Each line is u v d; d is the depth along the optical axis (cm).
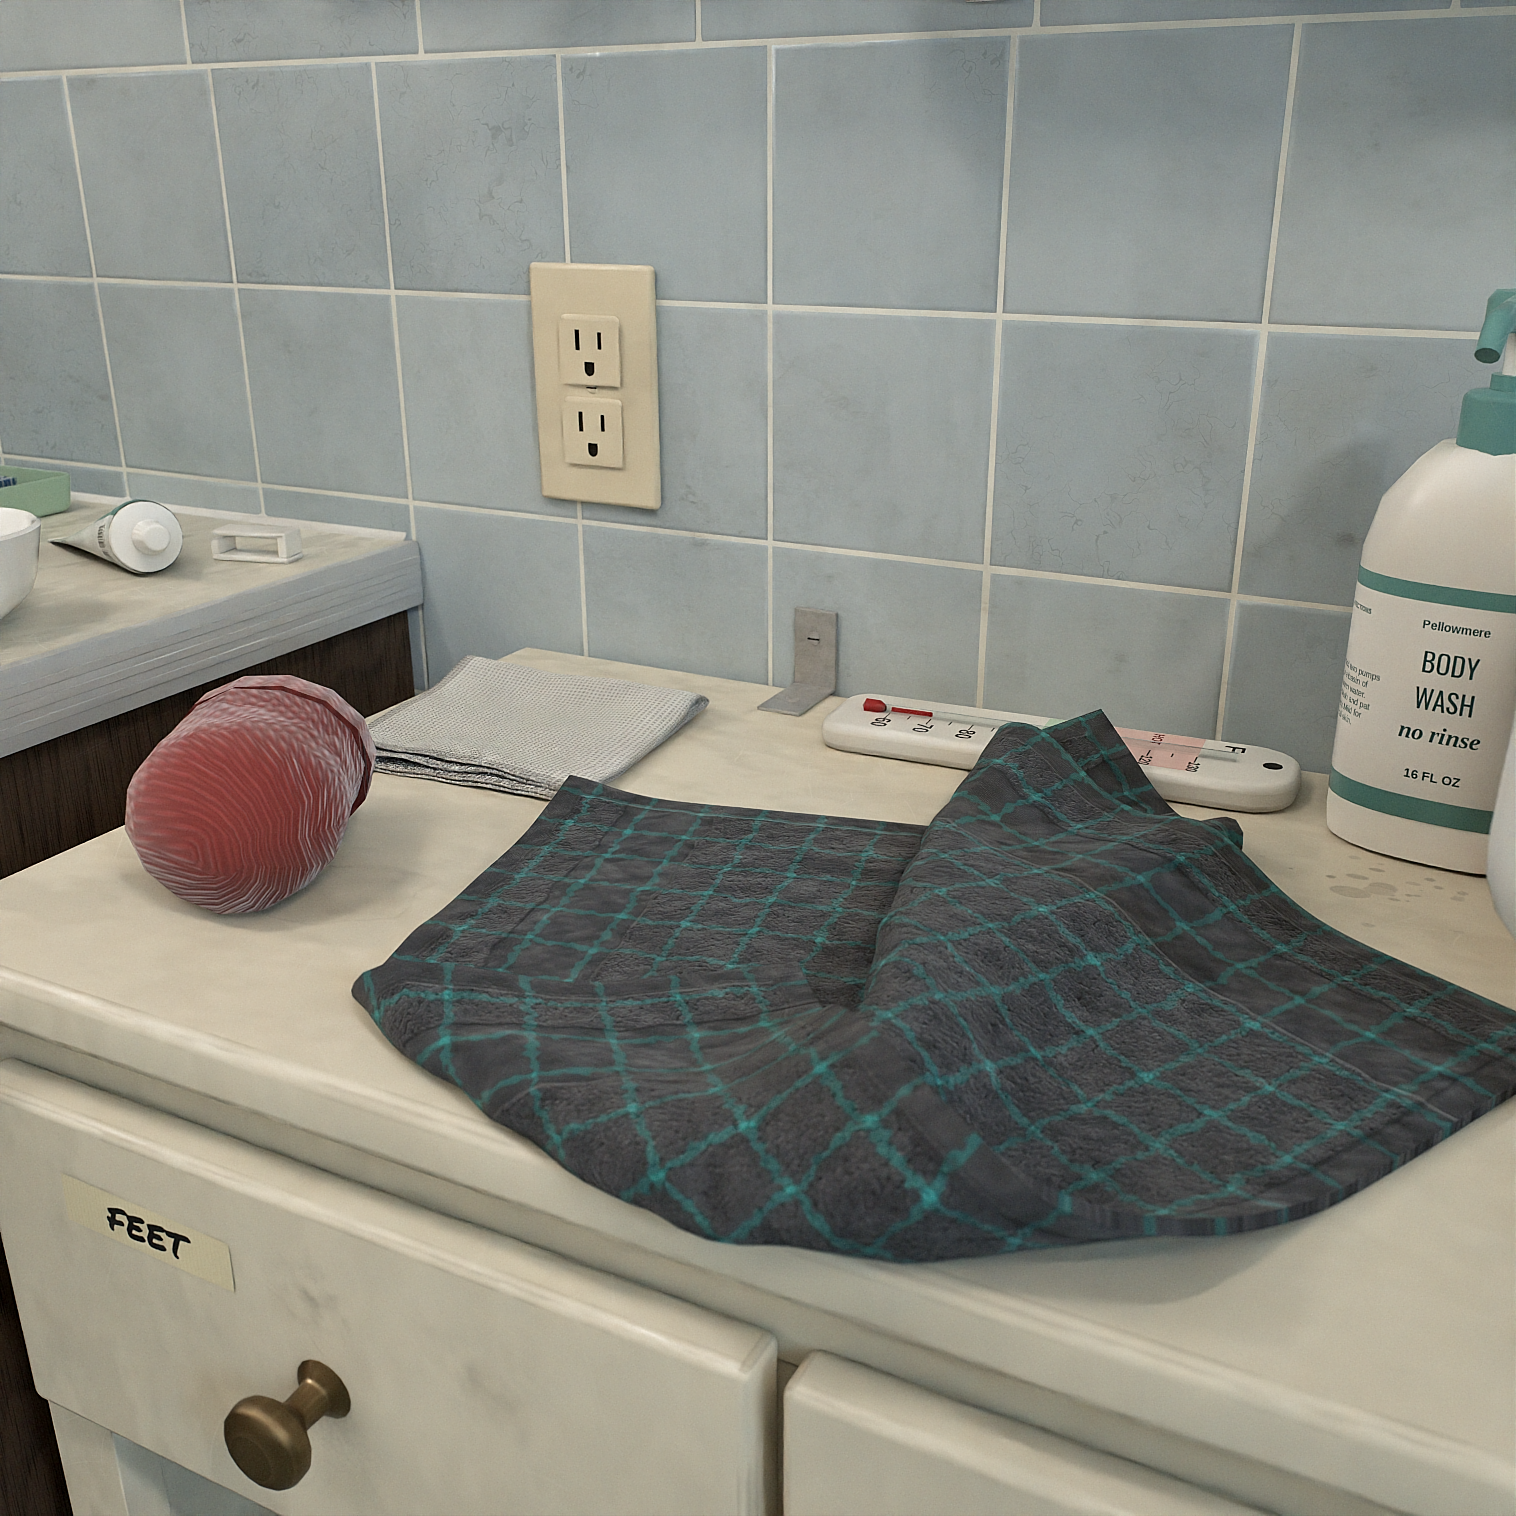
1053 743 57.6
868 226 65.8
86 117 84.0
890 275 66.1
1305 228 58.0
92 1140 48.9
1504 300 49.6
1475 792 53.1
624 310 71.9
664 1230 37.8
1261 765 61.0
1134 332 62.2
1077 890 48.5
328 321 80.9
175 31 79.3
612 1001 44.5
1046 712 69.4
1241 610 63.8
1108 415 63.7
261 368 84.1
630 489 75.0
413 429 80.7
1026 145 61.7
